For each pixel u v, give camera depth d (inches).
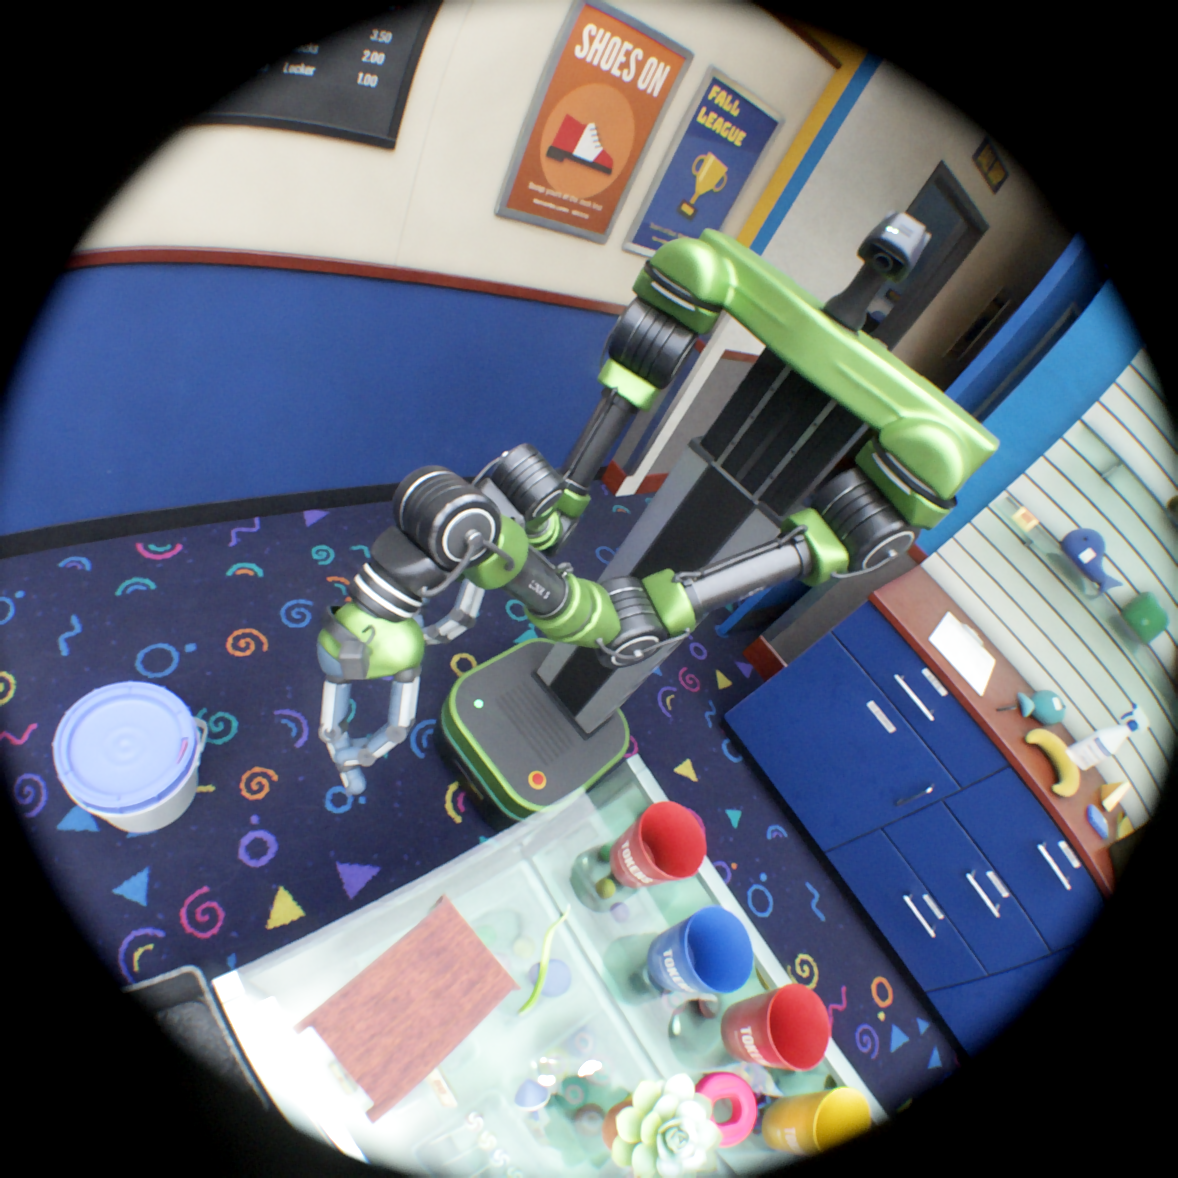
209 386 56.11
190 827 47.68
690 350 33.12
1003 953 54.82
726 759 81.80
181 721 44.65
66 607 54.47
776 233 78.51
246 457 66.07
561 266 70.44
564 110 53.06
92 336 44.25
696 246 29.02
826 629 86.79
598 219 67.08
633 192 66.63
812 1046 21.08
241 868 47.54
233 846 48.43
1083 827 48.91
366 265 55.51
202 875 45.61
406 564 16.90
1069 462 56.15
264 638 63.57
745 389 36.95
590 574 96.46
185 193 40.27
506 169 55.75
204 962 41.15
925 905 62.20
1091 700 58.48
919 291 124.97
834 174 73.96
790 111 67.14
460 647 74.87
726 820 74.54
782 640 93.38
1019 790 52.12
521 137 53.17
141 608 58.79
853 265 96.06
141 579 60.93
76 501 55.72
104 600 57.20
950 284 124.34
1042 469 58.58
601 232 68.98
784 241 80.92
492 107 49.38
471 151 52.14
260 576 68.65
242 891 46.34
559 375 86.64
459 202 56.10
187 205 41.24
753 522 39.65
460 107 47.82
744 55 56.61
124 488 58.68
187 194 40.46
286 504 75.61
